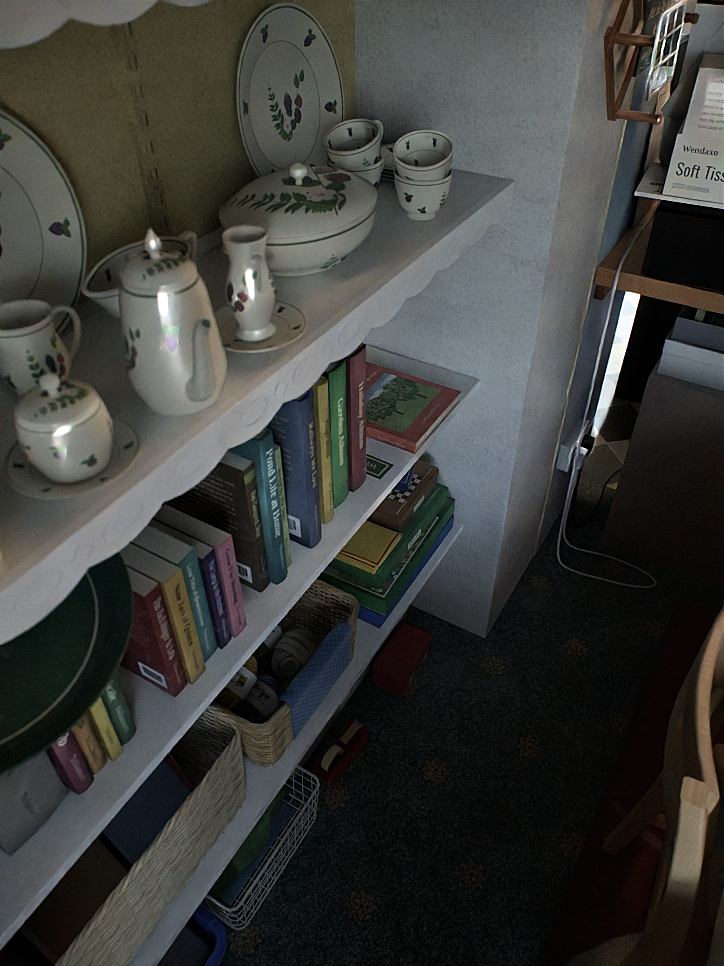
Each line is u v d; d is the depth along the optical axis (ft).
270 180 3.219
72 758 2.676
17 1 1.697
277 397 2.667
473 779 5.542
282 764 4.301
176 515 3.109
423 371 4.992
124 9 1.937
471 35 3.741
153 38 2.926
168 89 3.074
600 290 5.446
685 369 5.999
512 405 4.917
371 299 3.049
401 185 3.489
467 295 4.615
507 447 5.143
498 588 6.245
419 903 4.904
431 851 5.153
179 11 2.990
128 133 2.975
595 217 4.836
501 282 4.443
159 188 3.165
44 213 2.687
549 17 3.517
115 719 2.845
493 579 6.002
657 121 4.106
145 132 3.001
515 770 5.594
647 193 4.747
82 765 2.746
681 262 4.921
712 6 4.370
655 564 7.153
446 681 6.181
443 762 5.644
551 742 5.764
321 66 3.788
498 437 5.134
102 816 2.745
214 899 4.505
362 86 4.192
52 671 2.272
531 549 7.023
